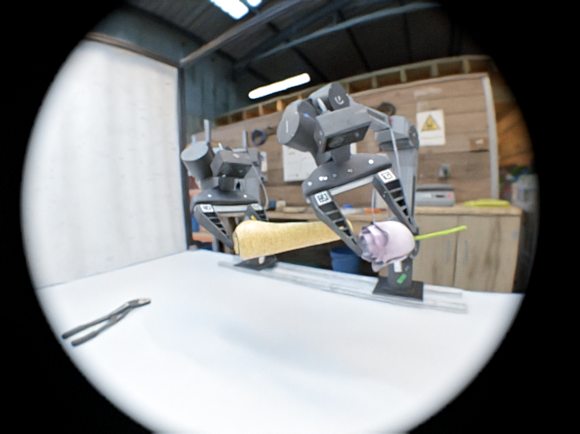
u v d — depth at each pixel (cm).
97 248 85.8
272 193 264.4
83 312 54.2
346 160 33.7
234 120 542.5
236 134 286.1
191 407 28.9
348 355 39.3
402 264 56.8
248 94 668.7
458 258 131.1
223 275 83.0
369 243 26.8
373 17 398.0
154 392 31.0
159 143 108.9
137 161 100.7
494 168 152.7
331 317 52.6
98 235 86.0
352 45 631.8
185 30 458.8
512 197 135.4
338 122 27.9
